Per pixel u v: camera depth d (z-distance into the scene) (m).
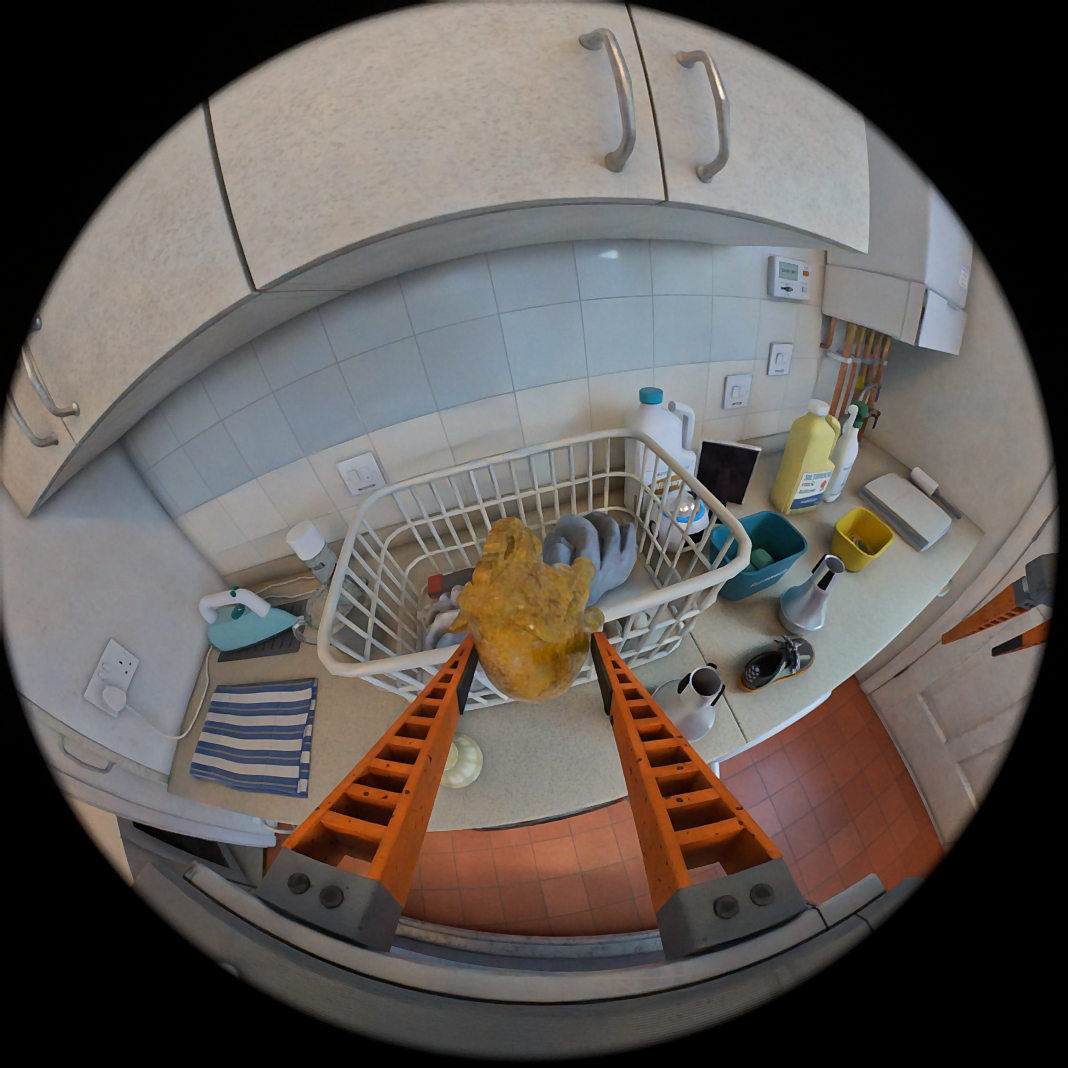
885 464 0.656
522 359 0.545
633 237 0.398
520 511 0.593
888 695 0.734
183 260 0.122
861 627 0.373
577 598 0.136
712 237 0.346
